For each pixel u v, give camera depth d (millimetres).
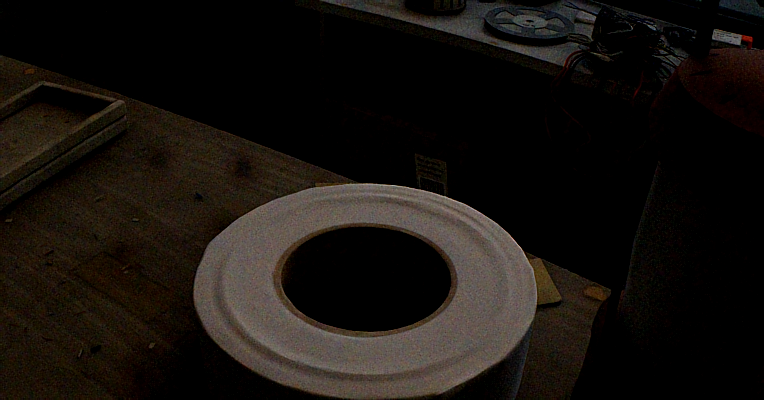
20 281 486
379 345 331
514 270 355
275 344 339
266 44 2299
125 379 412
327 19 1938
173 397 399
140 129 611
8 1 2712
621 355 303
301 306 415
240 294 367
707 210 235
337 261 409
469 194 1712
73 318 453
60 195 554
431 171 1703
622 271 290
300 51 2196
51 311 461
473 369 314
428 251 381
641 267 279
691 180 230
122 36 2754
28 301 470
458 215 392
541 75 1673
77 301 464
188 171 556
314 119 2316
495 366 314
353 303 433
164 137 597
